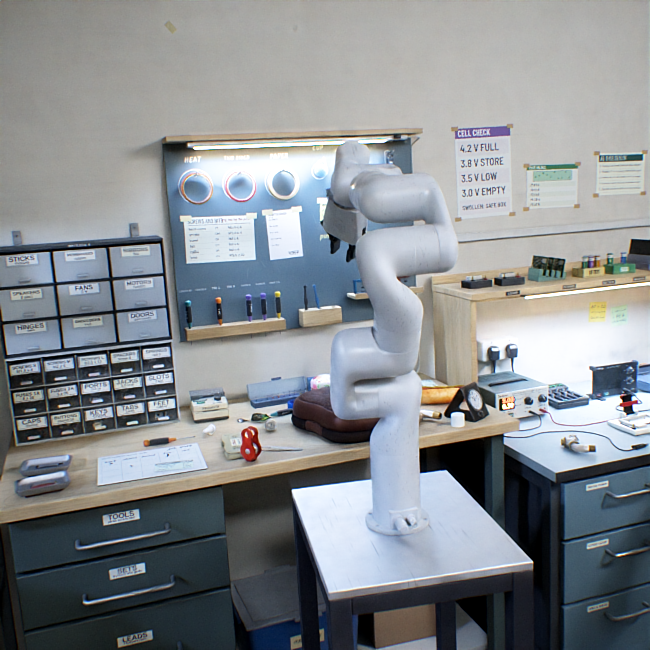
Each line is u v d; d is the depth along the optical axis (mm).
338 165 1546
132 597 1734
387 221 1305
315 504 1565
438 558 1313
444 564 1292
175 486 1694
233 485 2379
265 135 2130
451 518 1465
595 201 2655
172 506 1731
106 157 2099
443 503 1535
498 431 1957
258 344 2332
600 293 2725
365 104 2321
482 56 2424
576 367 2743
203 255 2213
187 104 2148
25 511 1595
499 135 2488
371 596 1242
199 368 2283
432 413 1991
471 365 2277
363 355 1295
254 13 2169
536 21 2467
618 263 2520
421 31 2343
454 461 2541
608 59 2580
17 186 2037
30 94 2011
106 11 2040
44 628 1688
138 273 2019
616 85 2607
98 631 1721
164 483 1685
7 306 1925
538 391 2345
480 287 2332
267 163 2232
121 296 2014
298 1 2204
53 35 2007
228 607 1818
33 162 2040
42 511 1607
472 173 2478
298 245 2304
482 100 2449
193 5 2111
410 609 2208
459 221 2492
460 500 1545
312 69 2250
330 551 1360
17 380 2054
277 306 2282
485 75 2438
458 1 2367
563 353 2714
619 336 2784
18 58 1988
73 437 2033
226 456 1814
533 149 2540
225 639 1828
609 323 2760
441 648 1747
